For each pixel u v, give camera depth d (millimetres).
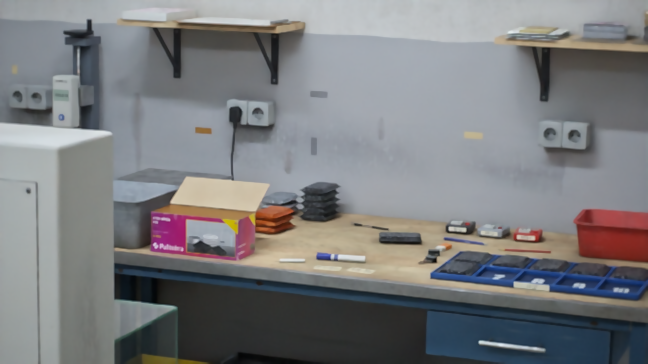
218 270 4082
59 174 2388
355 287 3946
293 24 4649
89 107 4960
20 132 2511
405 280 3935
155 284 5057
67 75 4860
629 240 4177
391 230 4540
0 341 2471
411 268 4067
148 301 5043
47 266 2418
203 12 4859
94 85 4963
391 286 3910
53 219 2401
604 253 4210
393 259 4167
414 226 4603
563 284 3903
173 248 4179
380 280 3928
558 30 4374
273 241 4362
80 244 2465
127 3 4952
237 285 4108
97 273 2526
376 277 3962
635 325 3729
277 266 4062
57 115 4857
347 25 4692
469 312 3882
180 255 4168
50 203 2398
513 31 4307
